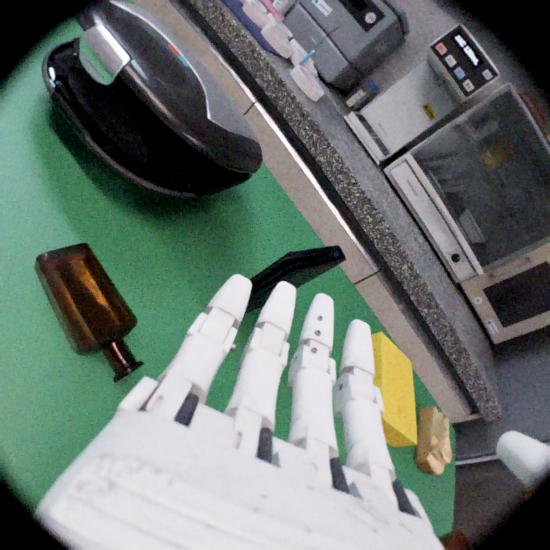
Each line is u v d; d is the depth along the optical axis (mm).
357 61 855
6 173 218
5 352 174
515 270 781
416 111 829
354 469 79
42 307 202
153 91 206
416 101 817
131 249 277
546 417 697
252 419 72
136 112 287
